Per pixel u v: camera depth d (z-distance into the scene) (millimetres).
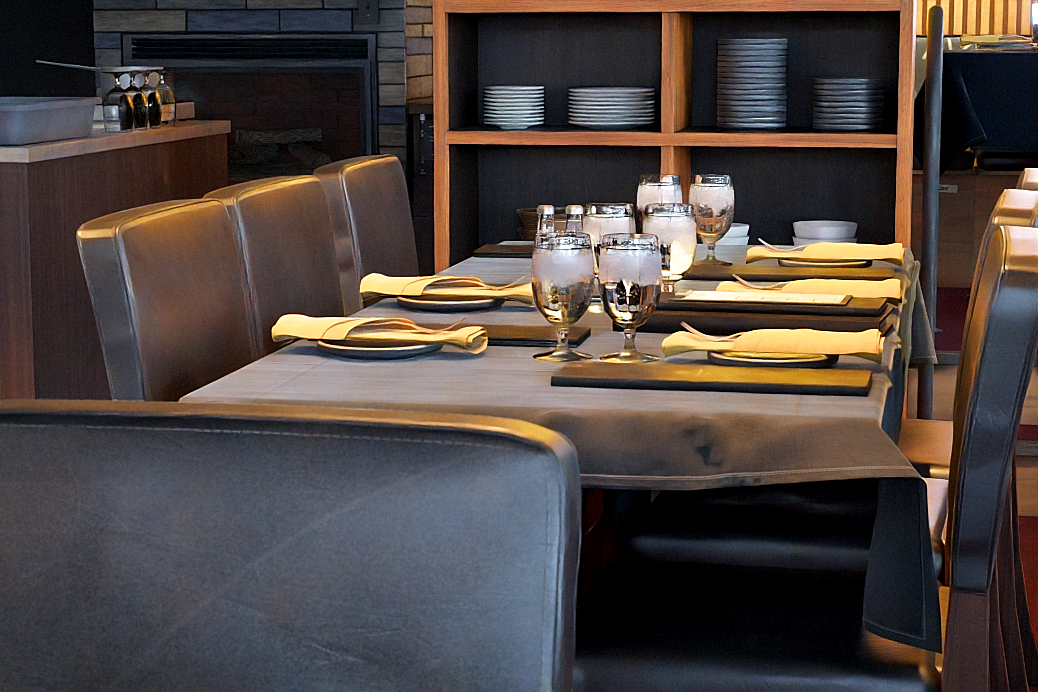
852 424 2411
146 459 1400
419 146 7445
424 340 2838
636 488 2433
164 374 2869
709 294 3152
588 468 2444
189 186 6239
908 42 4985
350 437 1377
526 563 1348
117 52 7557
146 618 1392
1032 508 5312
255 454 1387
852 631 2546
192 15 7484
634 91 5236
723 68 5210
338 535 1368
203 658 1384
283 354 2890
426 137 7442
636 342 2992
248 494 1383
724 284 3340
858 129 5097
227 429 1395
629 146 5512
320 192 3681
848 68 5379
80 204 5459
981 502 2377
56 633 1407
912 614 2383
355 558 1365
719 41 5221
